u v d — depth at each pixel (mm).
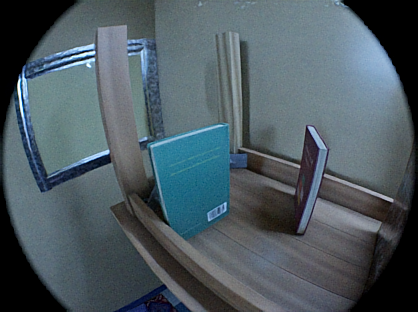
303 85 473
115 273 1141
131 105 368
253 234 379
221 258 329
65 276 813
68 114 714
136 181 430
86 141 829
